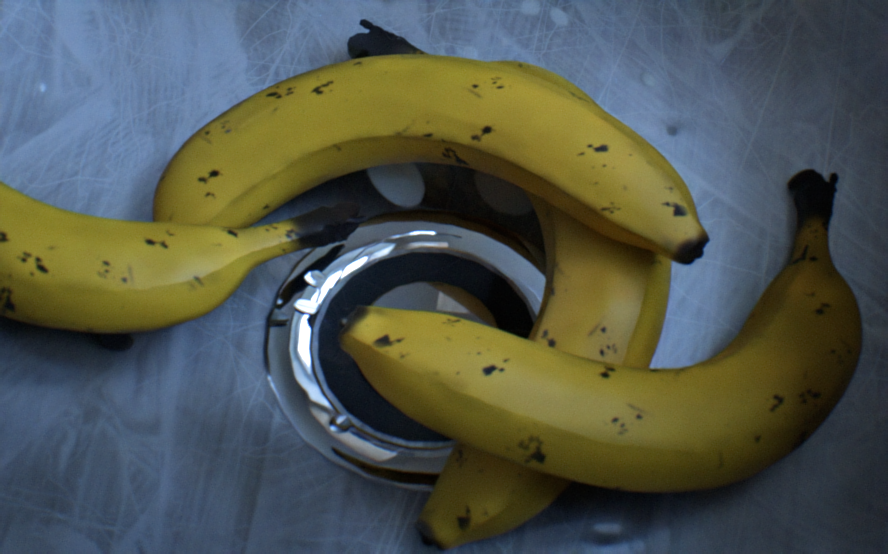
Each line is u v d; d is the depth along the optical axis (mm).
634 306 597
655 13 681
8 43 665
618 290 598
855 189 655
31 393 612
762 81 672
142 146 651
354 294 630
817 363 591
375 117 611
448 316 556
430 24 676
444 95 605
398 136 609
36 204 599
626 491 606
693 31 679
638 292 599
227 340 622
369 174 650
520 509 582
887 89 672
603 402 550
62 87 659
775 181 655
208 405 612
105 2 674
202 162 620
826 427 618
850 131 665
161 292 586
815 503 607
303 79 623
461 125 602
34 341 619
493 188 648
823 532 603
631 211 584
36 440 605
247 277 632
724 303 635
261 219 641
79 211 639
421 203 646
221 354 620
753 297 636
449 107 603
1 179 643
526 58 671
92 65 663
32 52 664
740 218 649
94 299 584
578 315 595
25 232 589
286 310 626
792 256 634
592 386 552
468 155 605
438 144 606
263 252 604
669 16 681
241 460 605
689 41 677
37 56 664
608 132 591
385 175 649
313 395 614
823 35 681
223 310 627
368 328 552
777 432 574
